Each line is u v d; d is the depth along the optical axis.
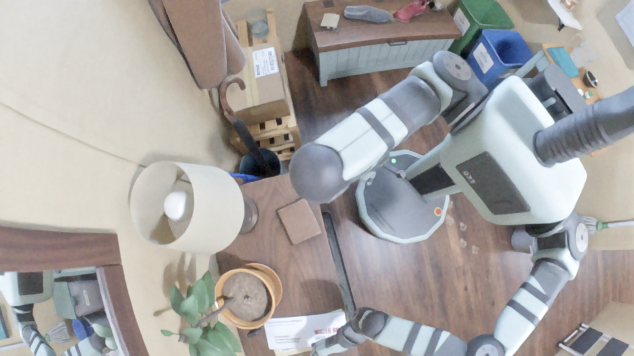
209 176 0.399
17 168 0.129
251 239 0.691
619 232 0.777
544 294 0.304
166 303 0.387
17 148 0.129
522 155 0.337
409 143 1.604
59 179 0.207
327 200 0.344
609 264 1.428
